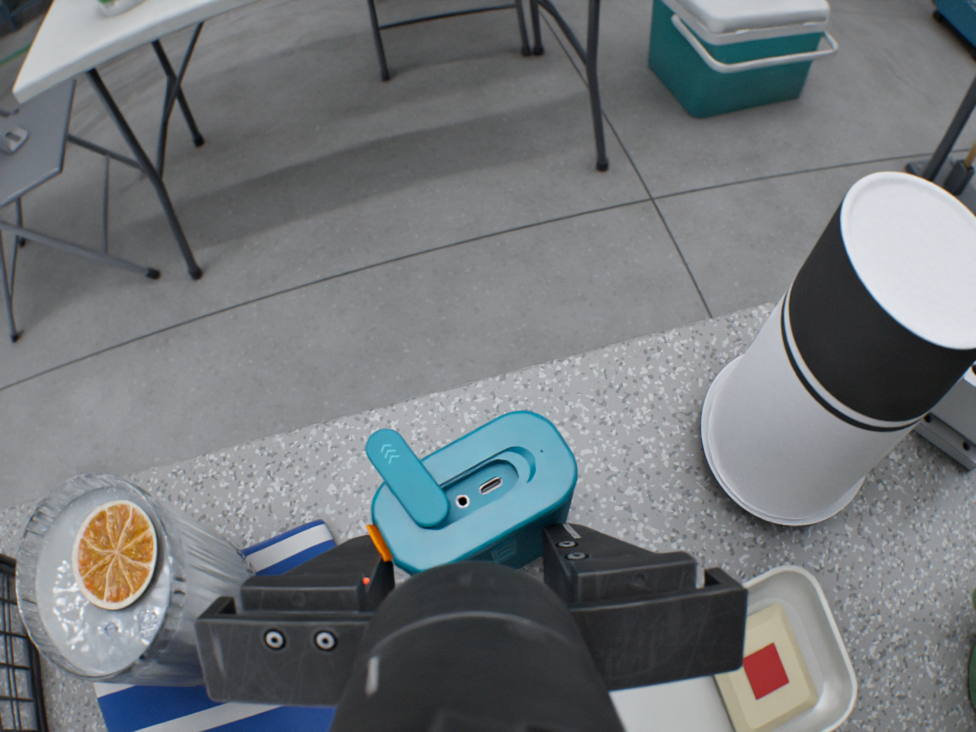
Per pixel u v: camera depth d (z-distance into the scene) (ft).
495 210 5.067
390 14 6.414
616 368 1.144
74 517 0.749
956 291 0.550
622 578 0.566
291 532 1.022
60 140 3.929
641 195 5.046
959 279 0.556
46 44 2.943
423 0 6.495
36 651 0.966
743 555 0.987
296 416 4.445
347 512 1.069
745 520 1.012
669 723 0.874
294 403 4.488
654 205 5.010
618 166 5.192
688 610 0.532
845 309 0.585
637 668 0.532
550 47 5.945
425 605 0.438
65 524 0.745
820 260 0.626
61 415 4.597
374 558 0.723
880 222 0.590
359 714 0.307
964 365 0.537
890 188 0.602
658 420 1.098
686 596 0.531
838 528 0.987
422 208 5.129
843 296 0.582
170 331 4.834
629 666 0.532
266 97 5.951
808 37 4.725
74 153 6.003
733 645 0.534
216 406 4.523
